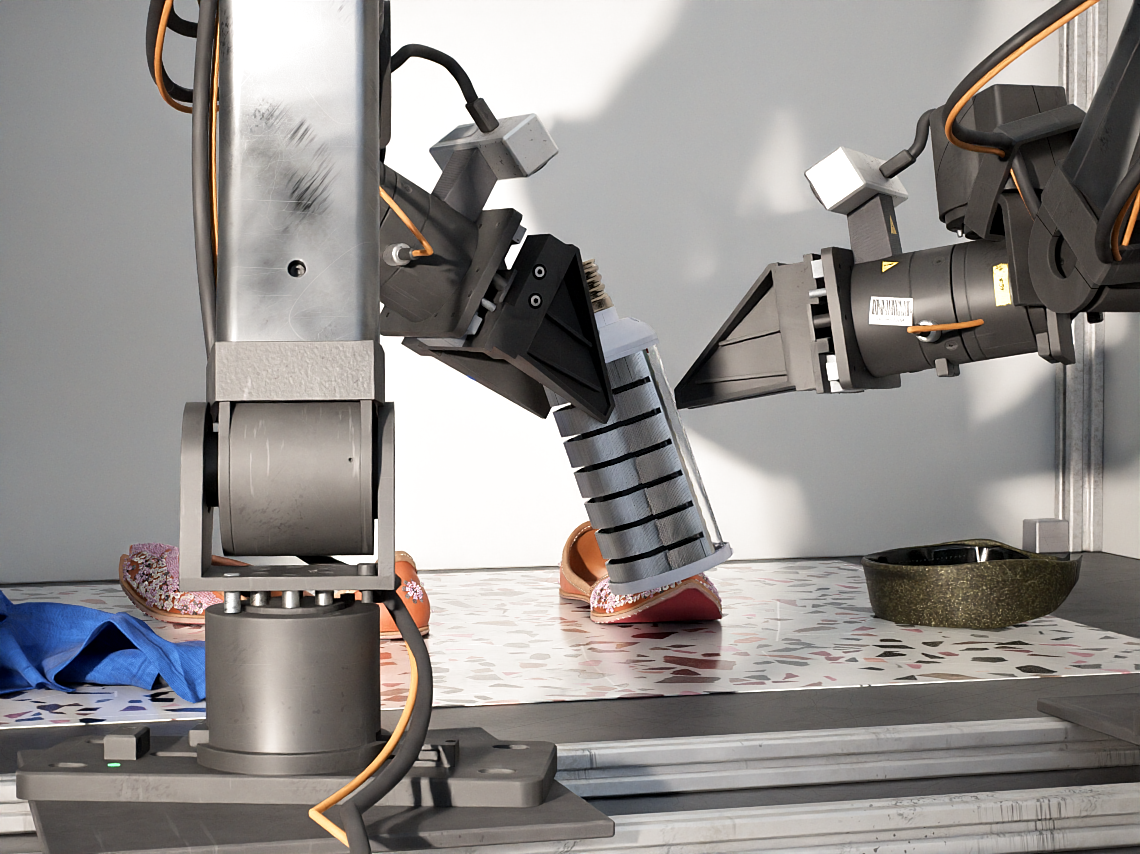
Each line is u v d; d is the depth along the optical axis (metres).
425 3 1.797
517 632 1.458
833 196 1.201
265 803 0.831
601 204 1.843
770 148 1.880
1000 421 1.948
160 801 0.833
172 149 1.749
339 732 0.841
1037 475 1.959
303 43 0.881
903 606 1.489
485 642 1.414
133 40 1.737
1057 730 1.021
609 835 0.803
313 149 0.878
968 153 1.198
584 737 1.105
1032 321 1.185
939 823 0.853
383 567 0.847
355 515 0.852
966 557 1.590
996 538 1.952
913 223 1.918
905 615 1.490
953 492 1.939
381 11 1.087
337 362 0.852
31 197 1.722
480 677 1.279
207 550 0.868
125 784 0.834
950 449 1.936
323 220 0.872
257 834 0.782
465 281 1.209
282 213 0.871
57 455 1.736
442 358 1.294
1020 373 1.951
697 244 1.867
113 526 1.750
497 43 1.814
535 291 1.205
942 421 1.933
